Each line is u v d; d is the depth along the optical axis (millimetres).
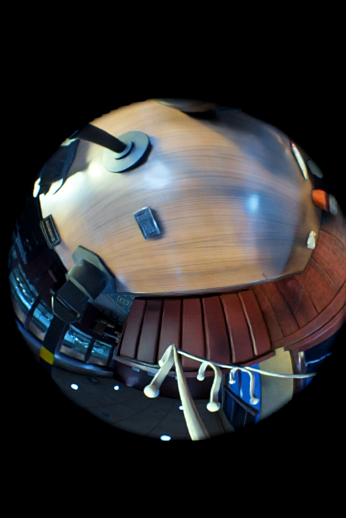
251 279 223
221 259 190
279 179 59
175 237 166
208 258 190
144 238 157
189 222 148
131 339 524
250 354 321
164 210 136
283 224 116
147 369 349
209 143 54
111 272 230
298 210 78
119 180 95
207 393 1279
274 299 391
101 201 114
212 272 213
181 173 96
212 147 59
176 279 232
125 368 2204
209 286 244
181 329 582
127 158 62
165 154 73
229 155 63
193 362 382
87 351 1451
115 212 133
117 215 137
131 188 108
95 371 1164
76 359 825
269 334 365
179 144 60
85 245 174
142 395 1102
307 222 81
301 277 195
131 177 95
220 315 583
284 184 60
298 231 110
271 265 188
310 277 140
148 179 101
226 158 69
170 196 121
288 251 153
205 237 163
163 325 599
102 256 196
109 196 111
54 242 127
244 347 371
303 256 148
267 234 141
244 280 226
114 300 1842
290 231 119
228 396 420
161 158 78
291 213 93
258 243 157
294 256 157
